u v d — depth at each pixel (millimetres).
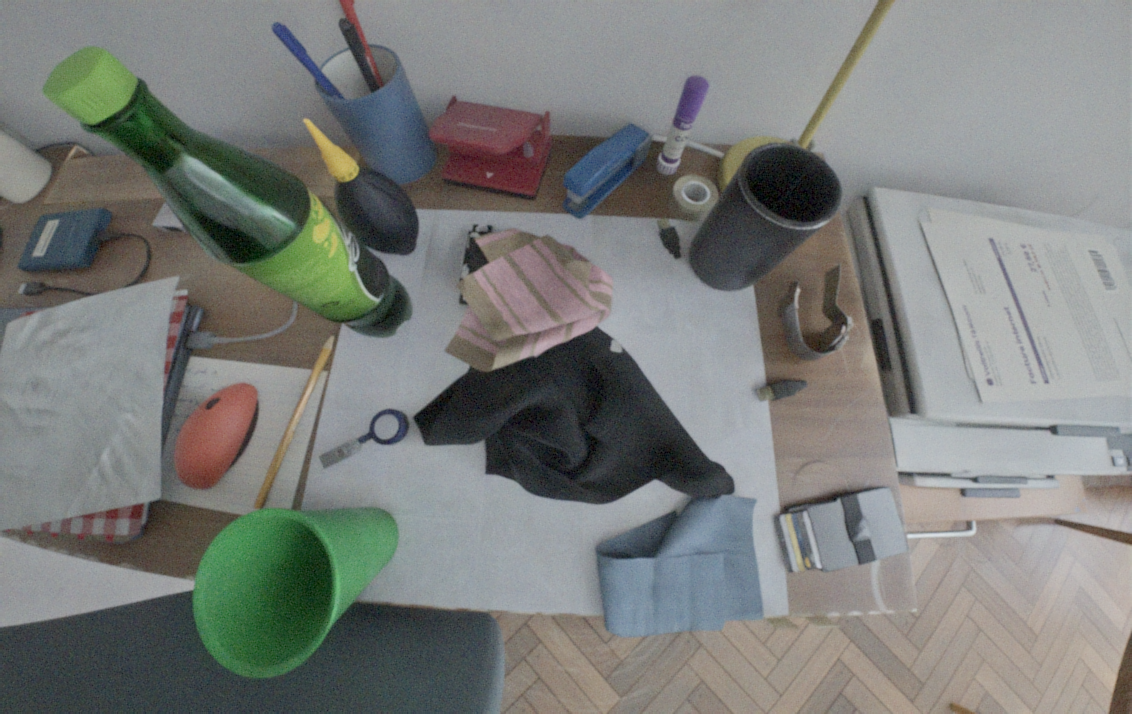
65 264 311
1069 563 896
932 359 301
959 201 357
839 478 275
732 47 296
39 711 112
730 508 262
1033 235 344
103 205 346
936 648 839
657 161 360
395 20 284
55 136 379
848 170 425
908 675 821
